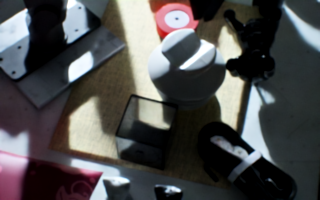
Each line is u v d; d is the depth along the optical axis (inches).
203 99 32.56
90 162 32.06
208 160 31.64
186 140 32.95
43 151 32.43
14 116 33.82
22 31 37.13
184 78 31.79
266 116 34.09
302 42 37.66
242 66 33.47
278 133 33.38
